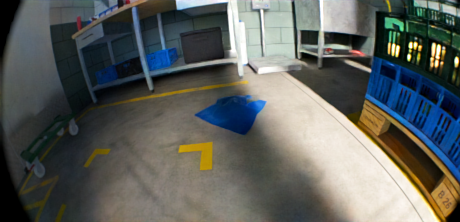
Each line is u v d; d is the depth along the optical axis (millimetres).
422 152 299
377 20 370
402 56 298
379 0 1058
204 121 784
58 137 652
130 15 1117
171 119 830
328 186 368
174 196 394
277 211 334
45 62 563
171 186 429
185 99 1069
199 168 503
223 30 1733
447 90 122
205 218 330
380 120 453
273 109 828
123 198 356
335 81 1127
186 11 1254
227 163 519
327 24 1207
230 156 549
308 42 1914
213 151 580
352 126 596
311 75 1300
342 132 575
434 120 183
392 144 400
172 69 1227
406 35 257
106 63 1637
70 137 668
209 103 971
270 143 591
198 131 709
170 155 567
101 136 693
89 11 1118
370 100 506
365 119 548
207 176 470
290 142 580
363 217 235
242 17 1683
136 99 1195
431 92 309
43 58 525
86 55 1233
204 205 369
